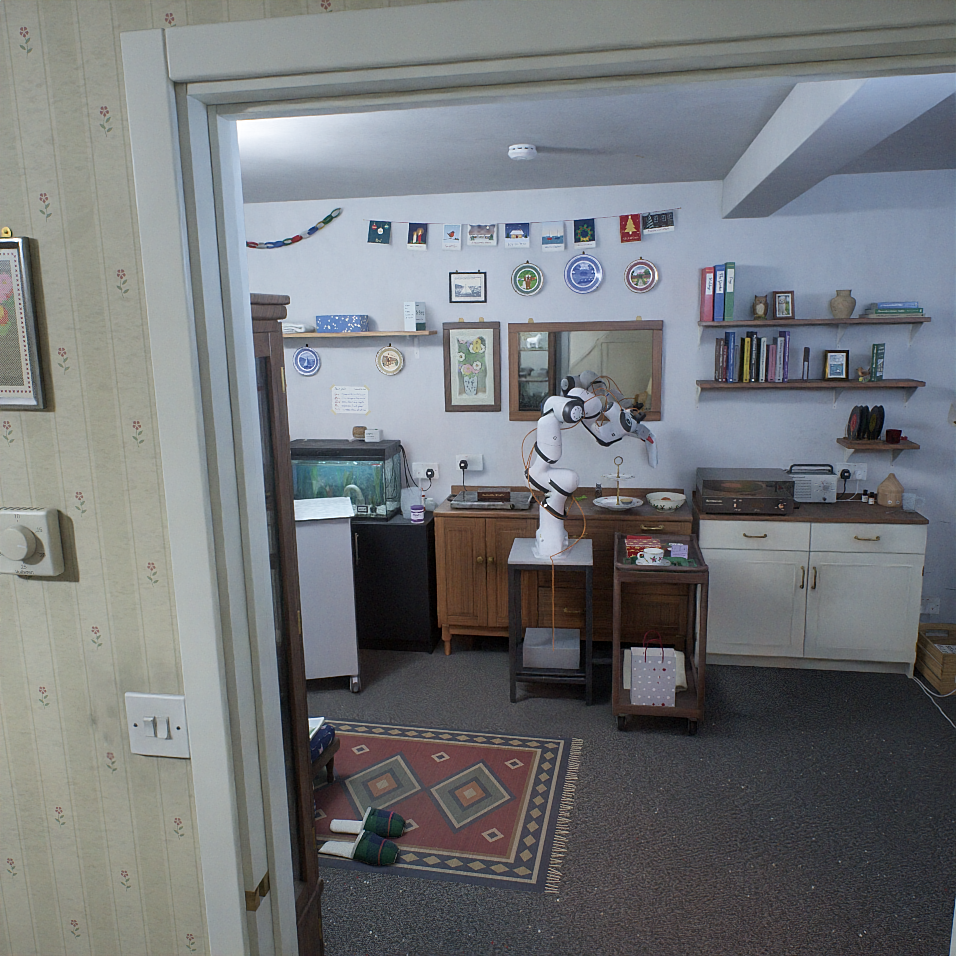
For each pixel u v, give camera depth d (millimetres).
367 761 3264
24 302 946
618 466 4033
